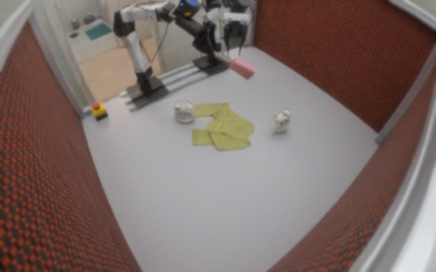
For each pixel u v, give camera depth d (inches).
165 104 42.36
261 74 48.63
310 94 44.23
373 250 2.84
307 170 32.41
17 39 15.88
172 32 83.07
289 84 46.34
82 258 11.81
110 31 144.69
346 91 39.72
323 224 21.09
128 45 34.39
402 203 3.28
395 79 28.84
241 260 24.32
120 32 31.68
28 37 20.42
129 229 26.77
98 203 23.69
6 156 8.76
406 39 23.53
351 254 7.11
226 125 38.41
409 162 9.15
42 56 26.00
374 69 31.81
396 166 11.53
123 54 119.17
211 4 37.93
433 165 2.82
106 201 28.05
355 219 11.31
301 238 25.70
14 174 8.94
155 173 32.51
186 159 34.13
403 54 25.33
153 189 30.78
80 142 30.74
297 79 47.65
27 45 19.33
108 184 31.12
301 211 28.18
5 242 5.46
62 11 144.39
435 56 19.40
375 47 29.53
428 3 35.41
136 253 24.70
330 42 37.29
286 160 33.72
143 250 25.02
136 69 38.15
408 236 2.08
